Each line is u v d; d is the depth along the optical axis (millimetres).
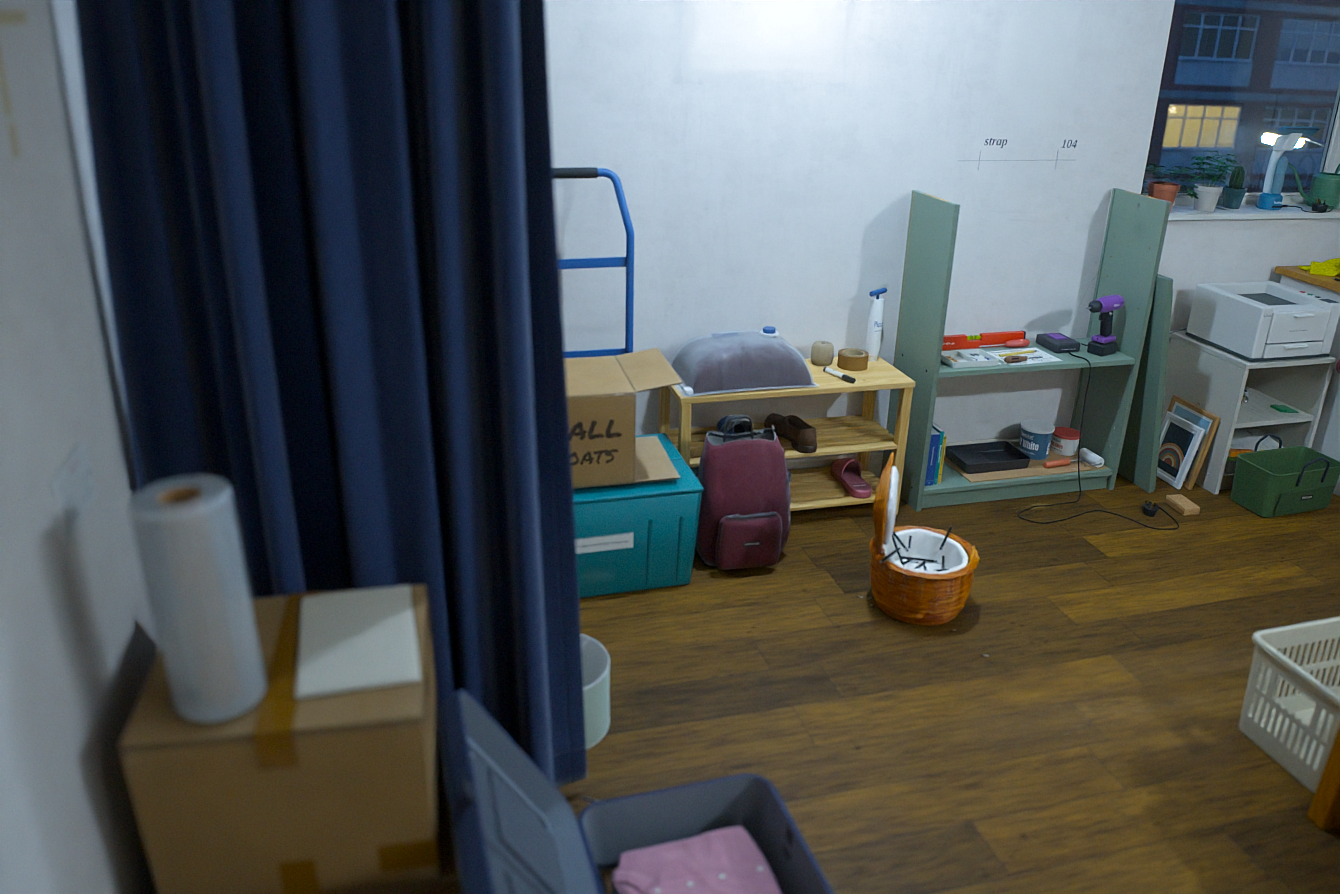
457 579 1757
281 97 1468
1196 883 1929
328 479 1727
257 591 1754
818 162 3180
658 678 2526
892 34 3083
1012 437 3784
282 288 1596
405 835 1376
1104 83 3330
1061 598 2917
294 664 1403
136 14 1374
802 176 3184
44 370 1246
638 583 2892
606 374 2798
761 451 2954
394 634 1472
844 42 3055
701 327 3291
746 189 3153
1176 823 2081
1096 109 3359
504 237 1542
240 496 1678
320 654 1419
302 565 1785
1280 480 3361
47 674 1172
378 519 1678
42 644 1165
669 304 3233
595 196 3040
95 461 1420
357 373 1579
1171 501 3492
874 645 2680
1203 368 3602
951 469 3564
